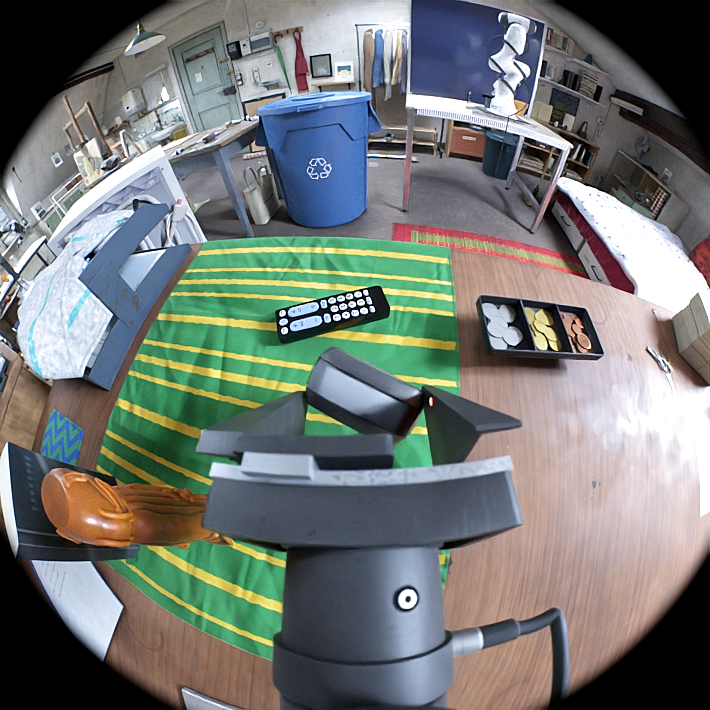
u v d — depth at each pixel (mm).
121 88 1455
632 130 1298
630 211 1271
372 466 80
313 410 288
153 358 332
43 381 322
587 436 248
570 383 286
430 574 60
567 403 273
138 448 261
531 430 262
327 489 70
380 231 1624
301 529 61
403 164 2264
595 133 1646
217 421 283
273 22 1237
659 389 262
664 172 1084
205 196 2216
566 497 216
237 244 450
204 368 320
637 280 889
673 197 1070
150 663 99
